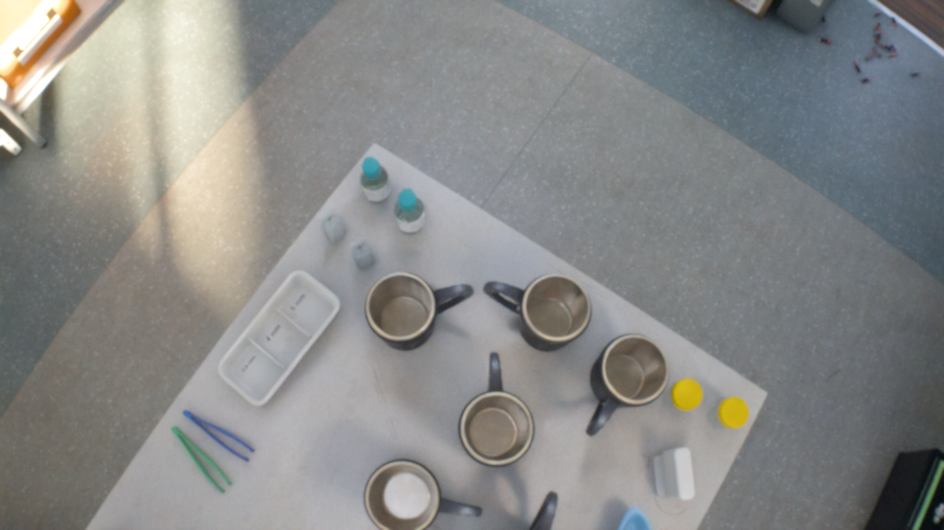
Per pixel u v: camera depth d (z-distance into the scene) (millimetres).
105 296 1785
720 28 2135
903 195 1920
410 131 1972
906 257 1842
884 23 2190
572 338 852
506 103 2009
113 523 841
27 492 1575
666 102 2020
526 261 987
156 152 1950
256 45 2090
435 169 1928
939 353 1730
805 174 1938
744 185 1921
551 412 909
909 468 1528
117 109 2009
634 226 1870
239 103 2010
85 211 1880
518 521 857
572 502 865
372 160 939
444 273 980
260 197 1895
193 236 1852
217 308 1777
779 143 1976
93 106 2016
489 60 2066
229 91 2026
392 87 2028
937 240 1865
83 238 1848
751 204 1899
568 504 864
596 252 1841
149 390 1693
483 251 992
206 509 855
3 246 1838
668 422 903
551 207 1888
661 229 1867
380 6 2145
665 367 831
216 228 1861
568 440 895
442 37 2098
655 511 859
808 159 1958
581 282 976
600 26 2122
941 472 1435
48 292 1786
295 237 1852
